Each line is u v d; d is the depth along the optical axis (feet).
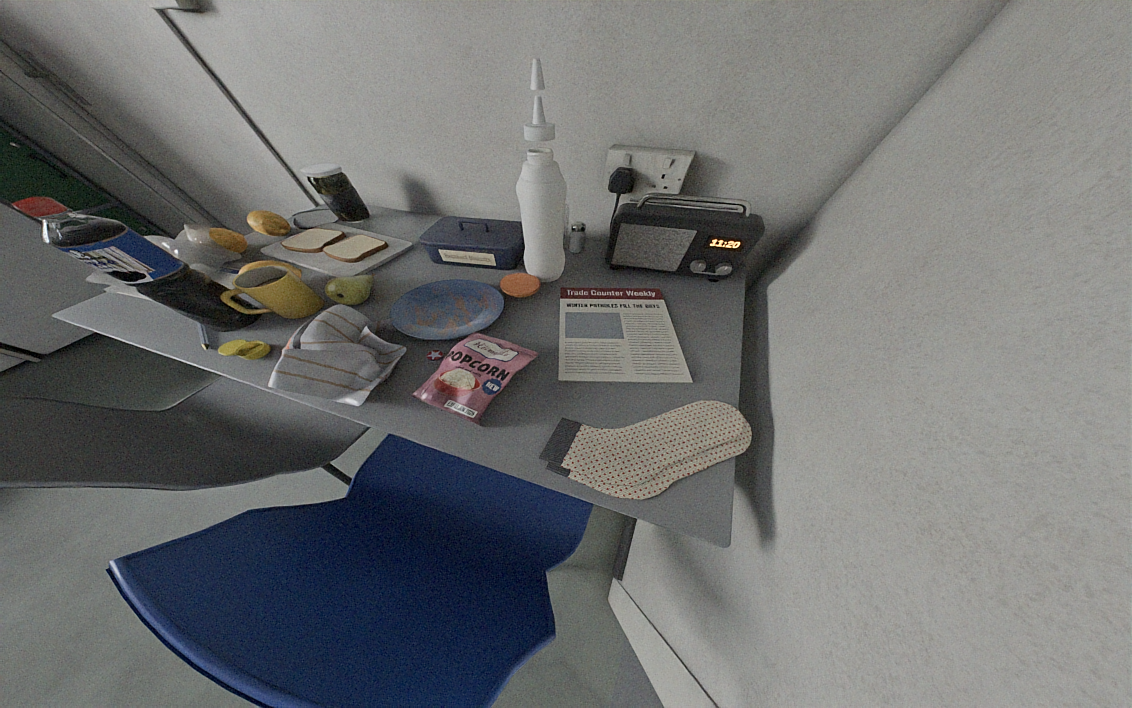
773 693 0.819
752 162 1.682
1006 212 0.758
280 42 1.899
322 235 2.324
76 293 4.295
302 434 2.142
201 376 4.159
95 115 3.403
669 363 1.513
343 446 2.017
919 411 0.760
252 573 0.966
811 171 1.635
